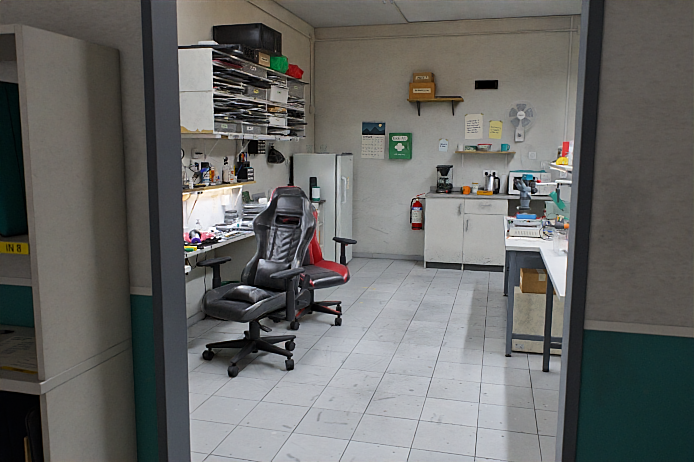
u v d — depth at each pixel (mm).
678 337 1253
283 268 3951
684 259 1232
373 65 7301
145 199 1532
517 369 3791
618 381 1295
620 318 1278
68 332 1355
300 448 2771
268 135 5223
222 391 3415
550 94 6835
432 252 6912
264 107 5064
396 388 3476
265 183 6076
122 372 1560
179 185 1607
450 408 3212
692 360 1252
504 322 4824
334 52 7401
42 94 1249
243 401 3281
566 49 6731
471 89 7048
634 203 1241
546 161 6928
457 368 3801
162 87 1508
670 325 1255
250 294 3705
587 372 1309
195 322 4740
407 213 7437
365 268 6969
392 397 3349
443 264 6967
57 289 1315
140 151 1518
